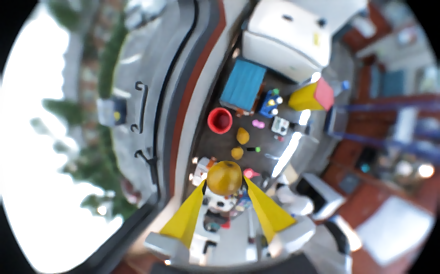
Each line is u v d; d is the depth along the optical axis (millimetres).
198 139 439
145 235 148
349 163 489
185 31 99
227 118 398
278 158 395
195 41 115
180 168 384
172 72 145
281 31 102
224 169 107
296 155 1174
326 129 841
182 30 98
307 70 160
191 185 575
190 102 255
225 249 507
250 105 277
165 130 187
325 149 986
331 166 884
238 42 274
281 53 165
